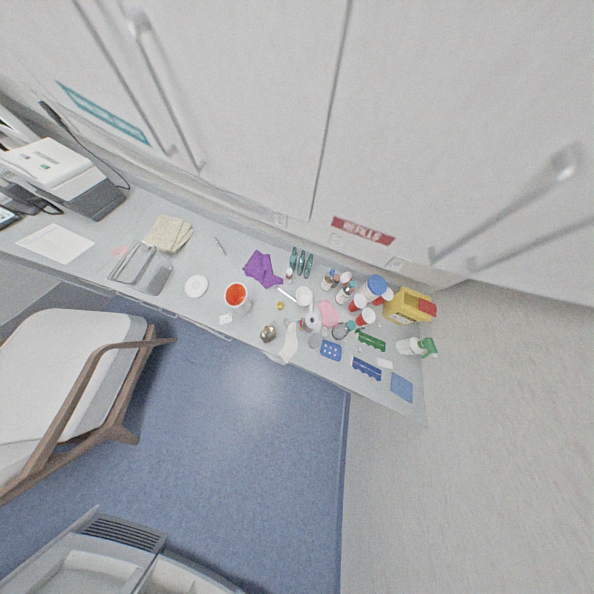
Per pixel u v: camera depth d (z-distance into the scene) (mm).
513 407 544
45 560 1033
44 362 1084
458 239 316
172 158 406
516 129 215
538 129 214
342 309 899
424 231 321
